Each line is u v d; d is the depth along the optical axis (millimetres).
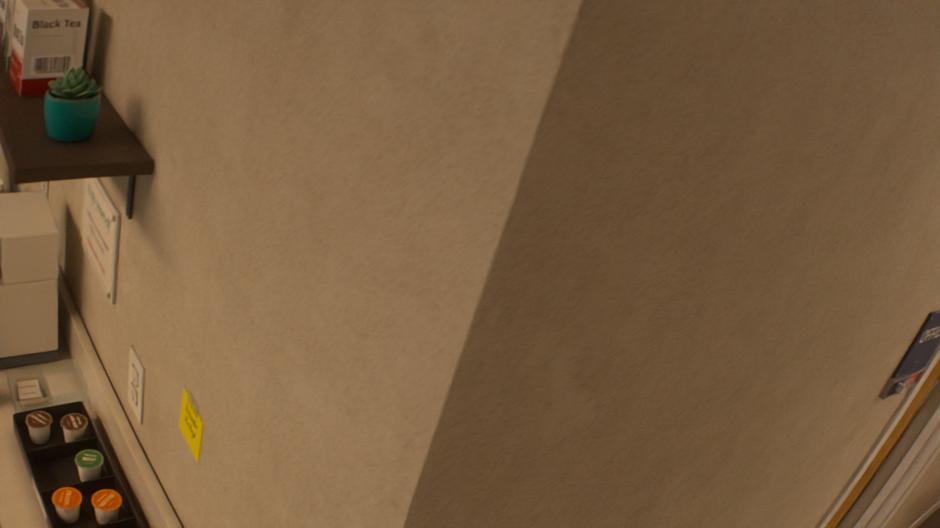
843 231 834
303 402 765
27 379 1414
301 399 767
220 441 962
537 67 458
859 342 1117
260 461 873
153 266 1069
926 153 856
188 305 976
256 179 771
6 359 1423
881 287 1033
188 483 1095
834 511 1760
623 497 910
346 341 682
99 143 1010
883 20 617
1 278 1319
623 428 795
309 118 673
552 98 458
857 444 1530
